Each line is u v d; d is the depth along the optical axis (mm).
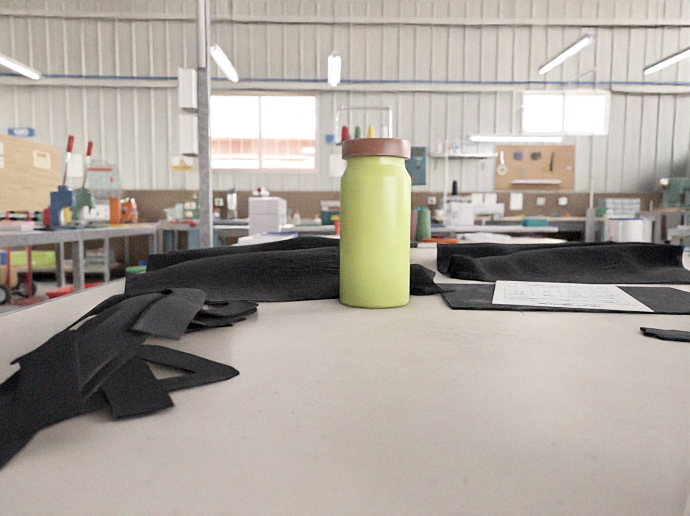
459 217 5687
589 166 7752
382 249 548
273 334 432
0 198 3259
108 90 7523
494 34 7589
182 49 7498
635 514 175
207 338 417
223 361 351
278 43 7530
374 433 237
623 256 875
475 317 510
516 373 329
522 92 7648
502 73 7630
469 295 631
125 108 7545
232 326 462
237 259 682
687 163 7627
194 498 182
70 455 215
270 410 264
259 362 349
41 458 212
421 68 7599
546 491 189
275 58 7543
